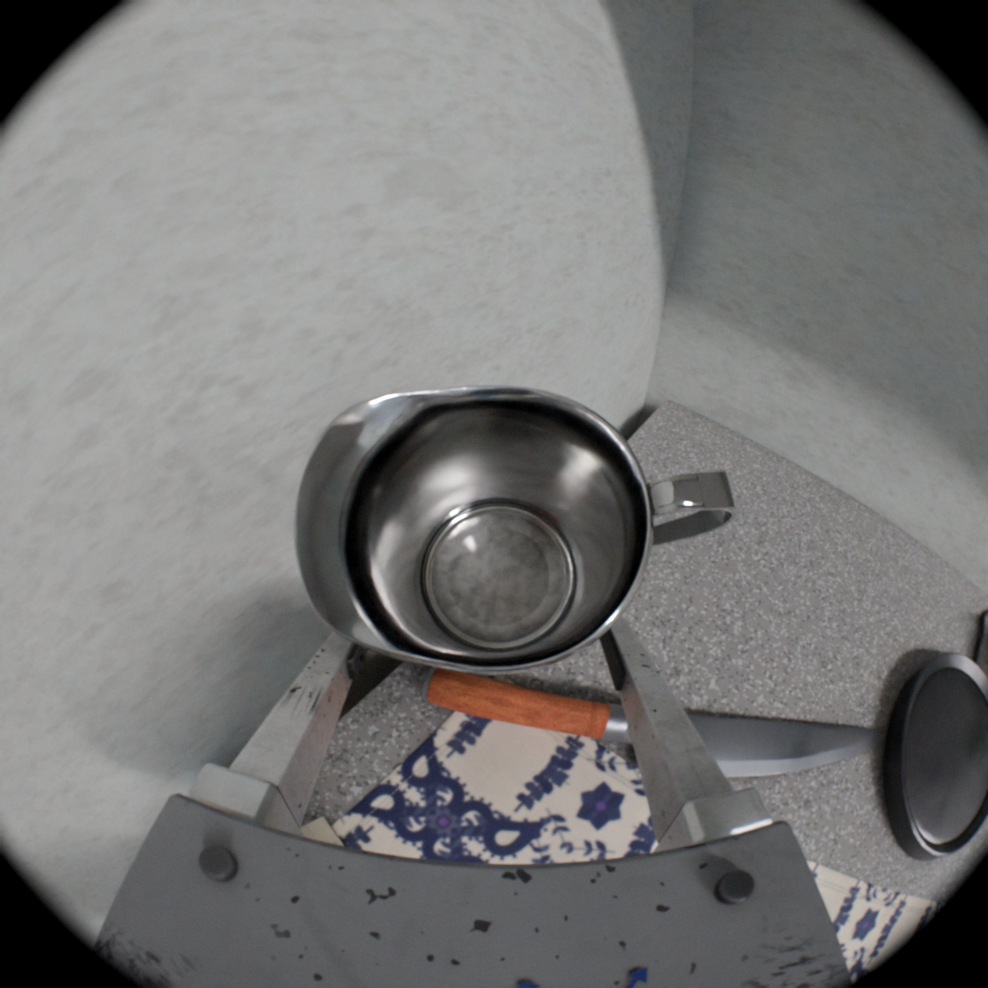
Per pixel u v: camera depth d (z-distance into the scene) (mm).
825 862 131
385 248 145
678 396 459
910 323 231
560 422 162
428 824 182
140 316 88
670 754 82
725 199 295
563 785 198
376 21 79
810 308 300
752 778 187
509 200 178
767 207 273
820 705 212
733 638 257
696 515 166
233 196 91
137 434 103
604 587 145
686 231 342
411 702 235
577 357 309
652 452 392
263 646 191
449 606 223
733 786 186
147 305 88
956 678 178
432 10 87
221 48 54
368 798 190
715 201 303
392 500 172
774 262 301
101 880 110
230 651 173
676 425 423
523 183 178
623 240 279
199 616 151
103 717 117
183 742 164
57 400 75
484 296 202
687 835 59
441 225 159
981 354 181
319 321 141
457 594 225
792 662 238
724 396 418
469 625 218
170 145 66
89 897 94
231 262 103
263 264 112
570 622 161
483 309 206
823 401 338
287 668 213
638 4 139
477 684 219
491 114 140
